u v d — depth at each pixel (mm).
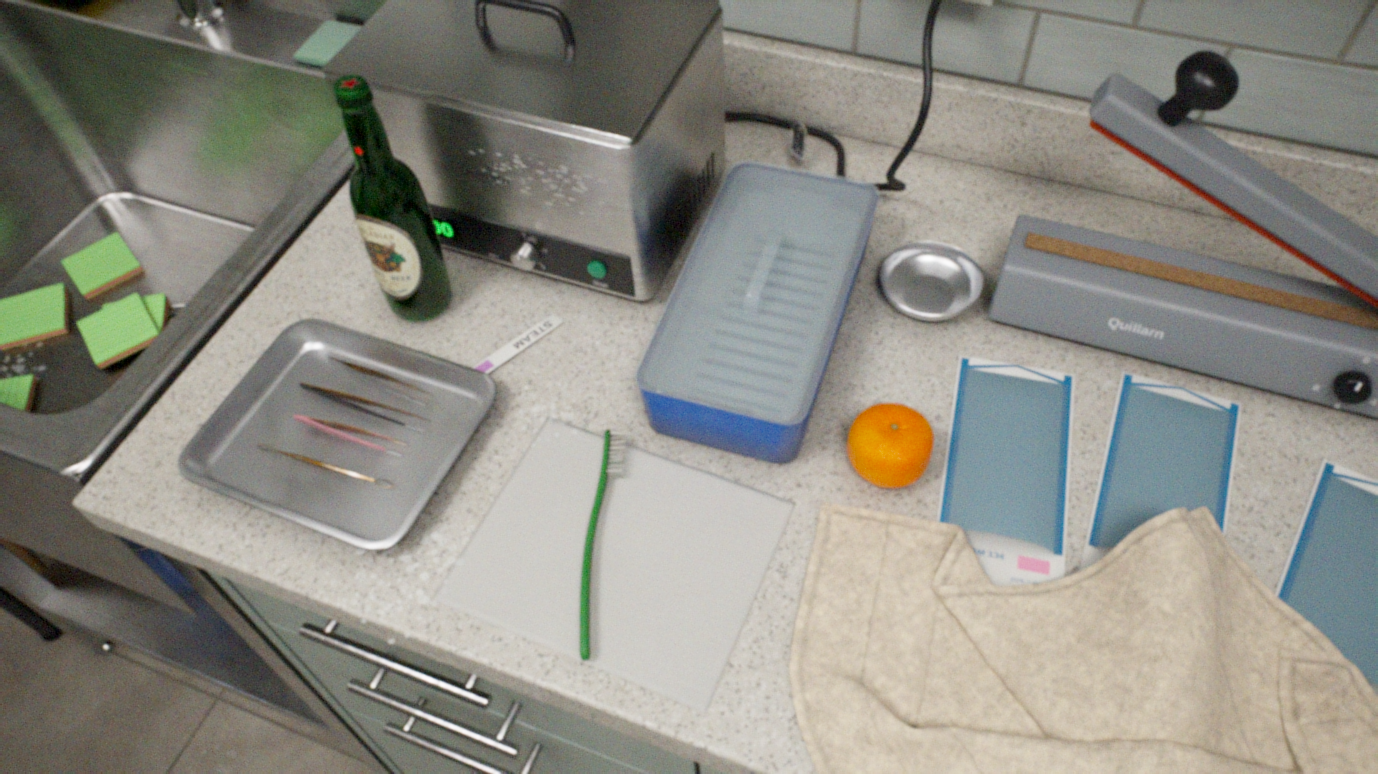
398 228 780
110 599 1512
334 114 1127
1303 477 748
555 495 762
